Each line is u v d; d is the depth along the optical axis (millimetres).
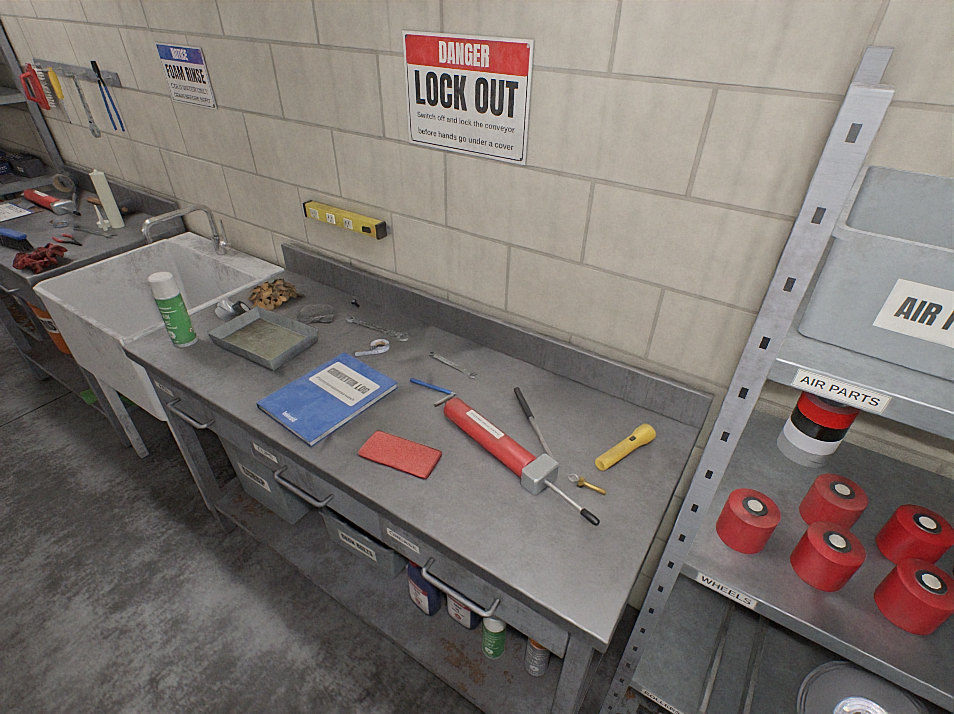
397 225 1521
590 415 1277
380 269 1661
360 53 1295
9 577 1859
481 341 1510
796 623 777
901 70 775
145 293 2140
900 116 801
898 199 743
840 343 612
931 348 559
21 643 1677
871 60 749
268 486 1731
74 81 2043
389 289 1624
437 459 1139
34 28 2114
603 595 901
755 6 832
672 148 1004
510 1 1036
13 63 2313
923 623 736
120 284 2046
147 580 1857
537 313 1393
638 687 1114
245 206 1907
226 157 1822
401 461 1131
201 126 1814
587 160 1109
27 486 2191
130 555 1937
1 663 1627
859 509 844
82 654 1652
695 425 1243
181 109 1830
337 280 1752
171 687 1579
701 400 1200
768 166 930
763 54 856
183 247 2083
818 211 500
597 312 1285
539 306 1377
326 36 1327
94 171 2058
